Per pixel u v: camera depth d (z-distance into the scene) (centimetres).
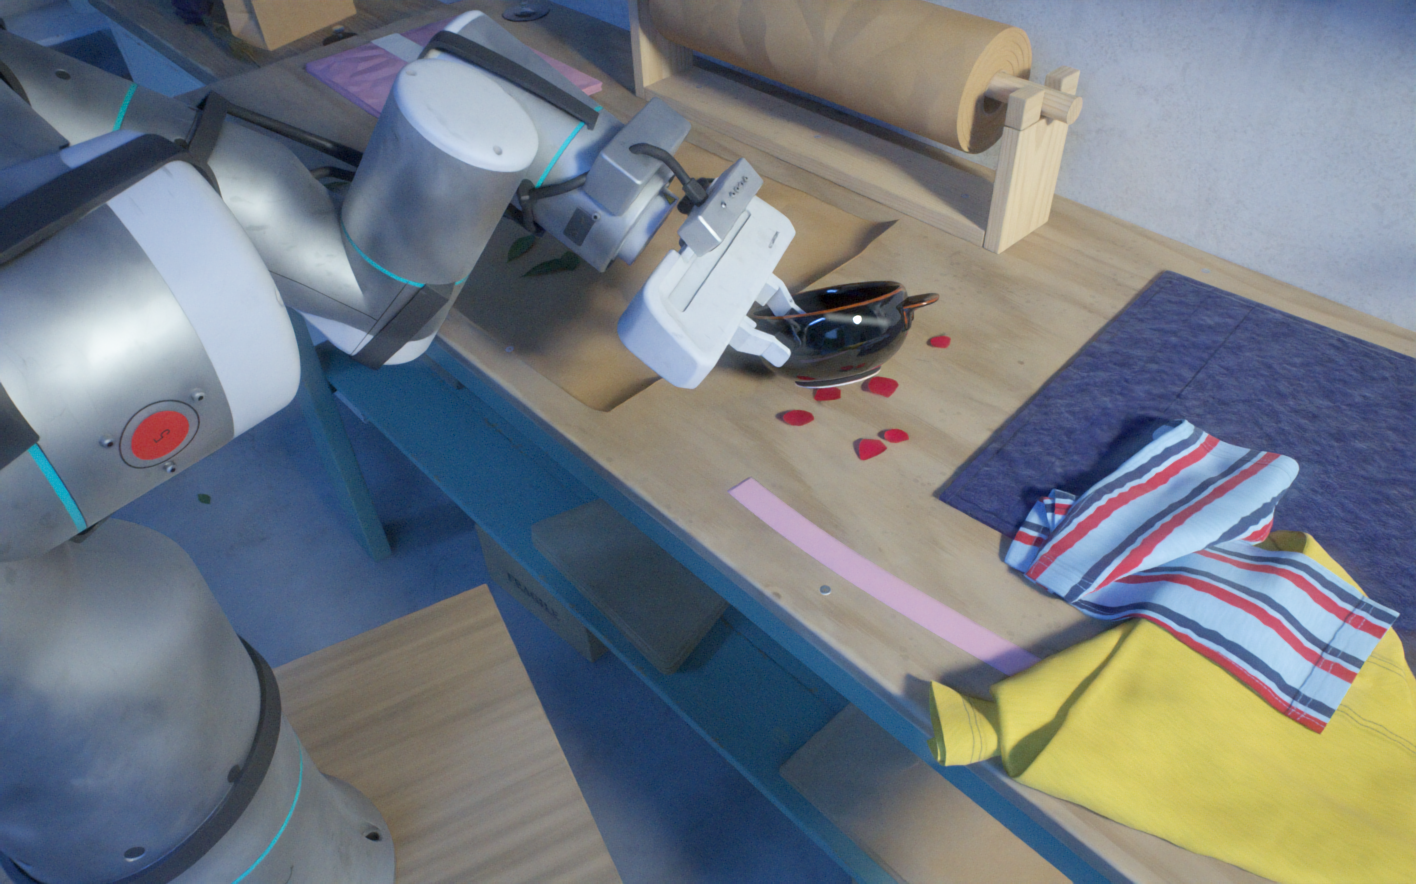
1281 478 72.3
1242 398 82.0
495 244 105.8
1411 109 80.4
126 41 205.6
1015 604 68.3
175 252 33.2
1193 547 67.7
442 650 70.3
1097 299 93.6
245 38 174.6
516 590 182.9
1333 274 91.0
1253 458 75.2
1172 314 90.8
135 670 37.6
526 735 65.0
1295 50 84.4
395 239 65.9
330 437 172.2
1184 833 54.6
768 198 109.9
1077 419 81.0
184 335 33.4
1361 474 75.1
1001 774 59.3
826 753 109.2
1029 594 68.9
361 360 73.3
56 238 31.5
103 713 36.8
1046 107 91.3
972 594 69.1
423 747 64.7
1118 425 80.2
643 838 151.2
